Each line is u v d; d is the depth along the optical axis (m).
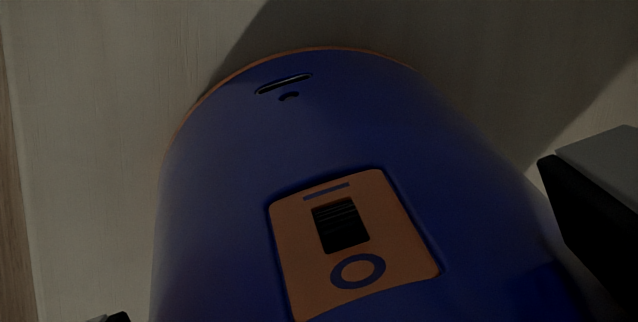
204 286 0.077
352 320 0.060
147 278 0.142
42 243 0.135
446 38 0.132
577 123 0.145
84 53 0.122
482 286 0.061
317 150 0.089
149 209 0.136
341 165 0.084
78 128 0.128
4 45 0.120
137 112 0.128
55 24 0.120
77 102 0.126
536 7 0.133
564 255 0.070
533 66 0.138
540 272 0.064
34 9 0.118
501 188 0.082
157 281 0.095
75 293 0.141
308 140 0.092
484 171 0.086
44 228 0.134
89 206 0.134
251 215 0.082
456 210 0.073
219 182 0.094
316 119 0.098
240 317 0.068
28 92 0.124
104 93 0.126
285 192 0.084
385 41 0.131
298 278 0.069
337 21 0.128
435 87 0.127
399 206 0.075
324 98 0.104
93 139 0.129
